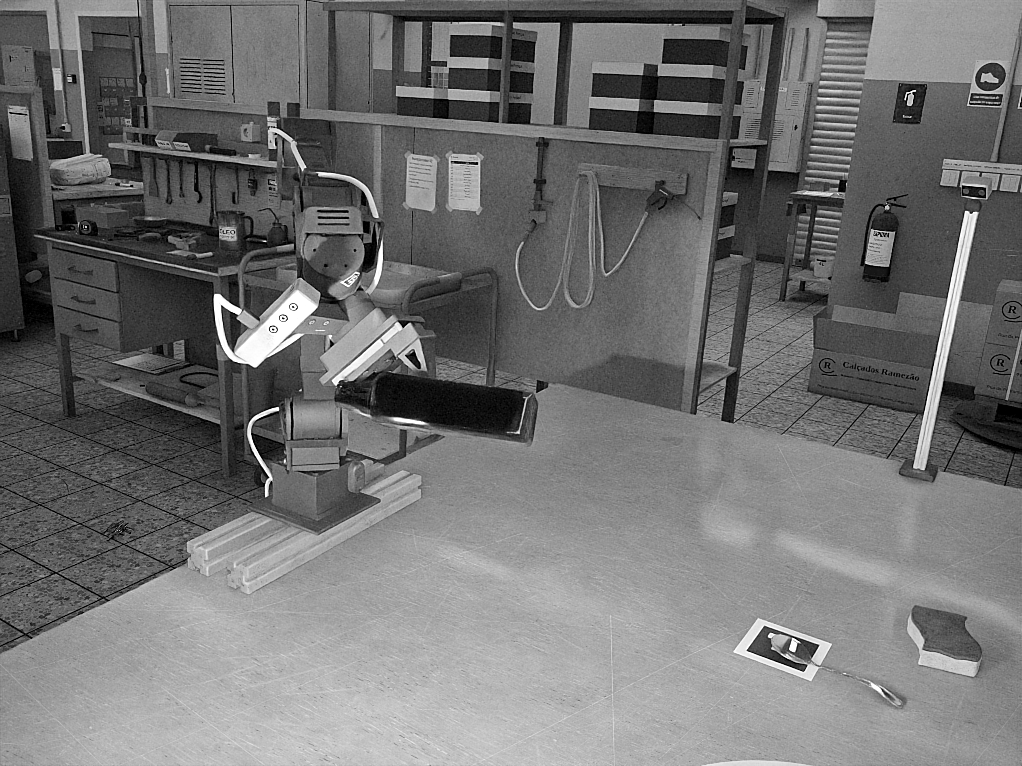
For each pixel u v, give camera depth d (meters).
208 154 3.906
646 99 3.268
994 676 1.101
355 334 0.899
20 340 5.416
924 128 5.120
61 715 0.948
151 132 4.148
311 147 1.211
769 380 5.459
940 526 1.496
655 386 3.276
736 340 3.618
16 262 5.283
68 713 0.951
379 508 1.411
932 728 1.002
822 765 0.936
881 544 1.422
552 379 3.509
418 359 0.890
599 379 3.395
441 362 5.459
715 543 1.396
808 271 7.959
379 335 0.887
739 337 3.608
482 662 1.074
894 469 1.725
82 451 3.906
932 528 1.487
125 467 3.772
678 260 3.120
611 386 3.374
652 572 1.300
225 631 1.107
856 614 1.220
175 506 3.455
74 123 9.294
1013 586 1.316
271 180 3.920
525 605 1.199
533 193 3.368
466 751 0.928
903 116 5.161
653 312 3.214
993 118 4.929
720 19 3.397
